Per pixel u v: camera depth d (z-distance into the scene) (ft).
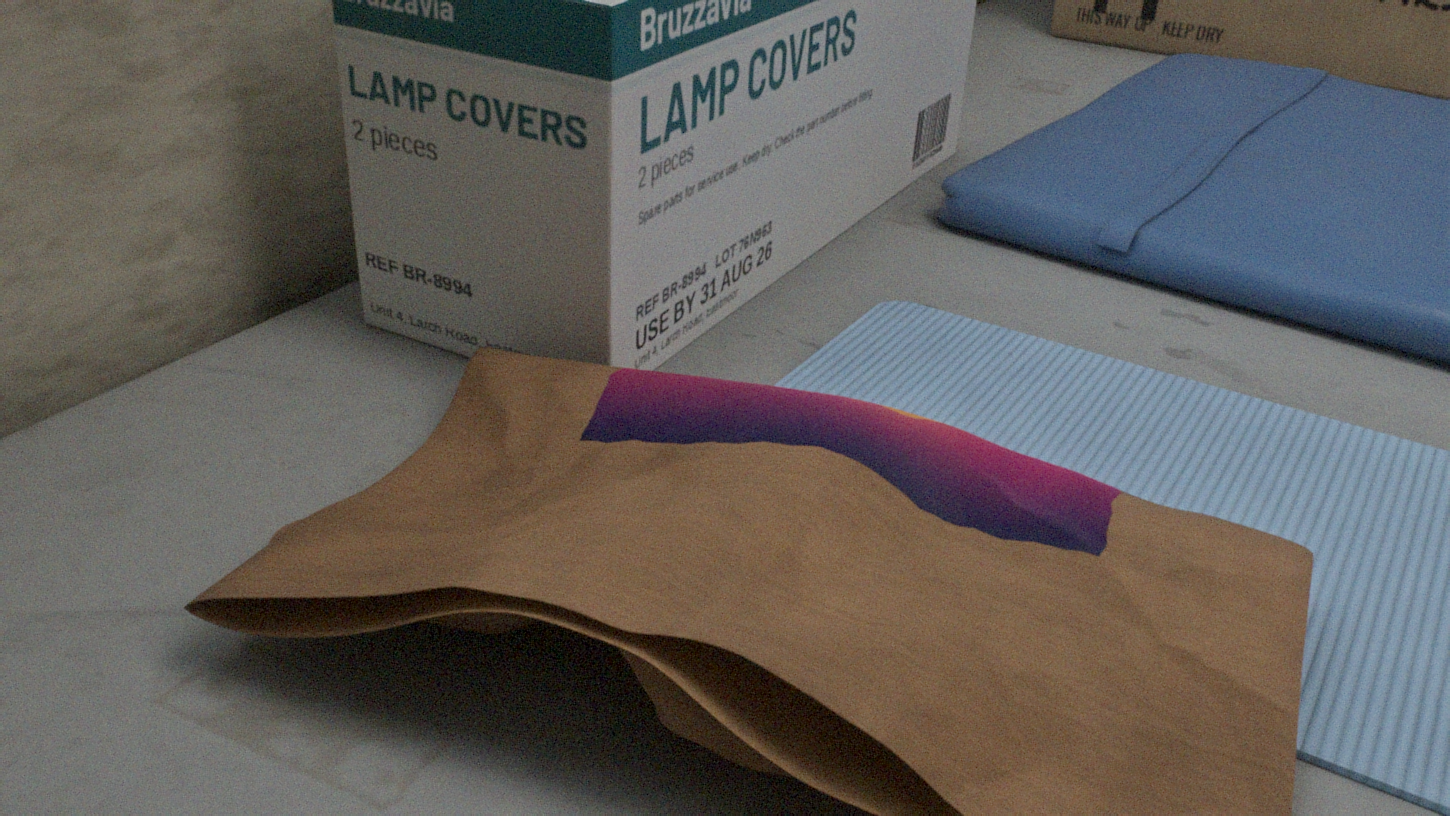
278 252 1.523
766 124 1.462
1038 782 0.829
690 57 1.279
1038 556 1.037
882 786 0.810
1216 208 1.740
